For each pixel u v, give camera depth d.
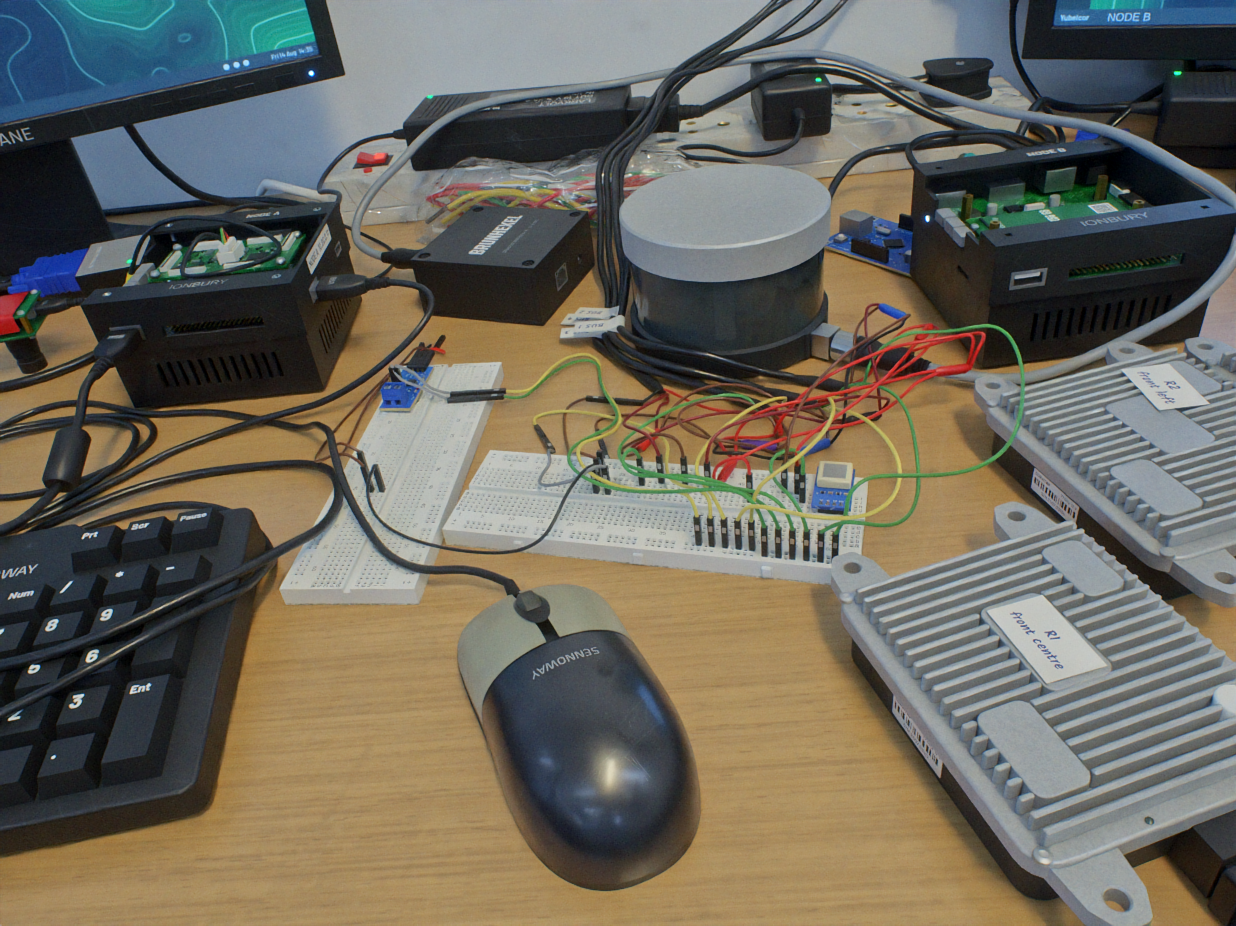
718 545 0.368
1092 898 0.232
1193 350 0.412
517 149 0.651
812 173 0.669
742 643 0.338
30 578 0.377
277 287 0.471
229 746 0.327
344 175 0.680
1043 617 0.292
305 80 0.635
